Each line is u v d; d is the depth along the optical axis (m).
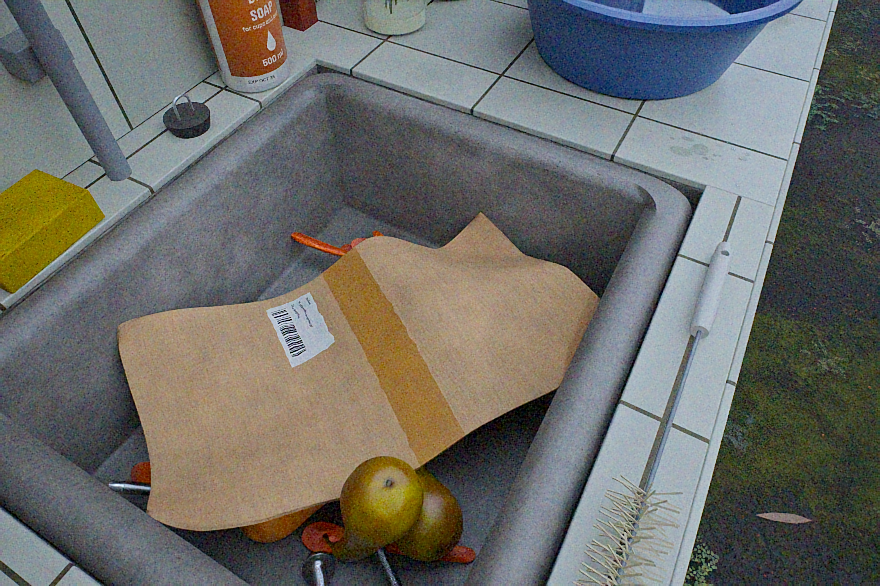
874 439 1.266
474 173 0.597
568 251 0.610
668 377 0.397
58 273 0.454
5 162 0.473
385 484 0.404
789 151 0.550
